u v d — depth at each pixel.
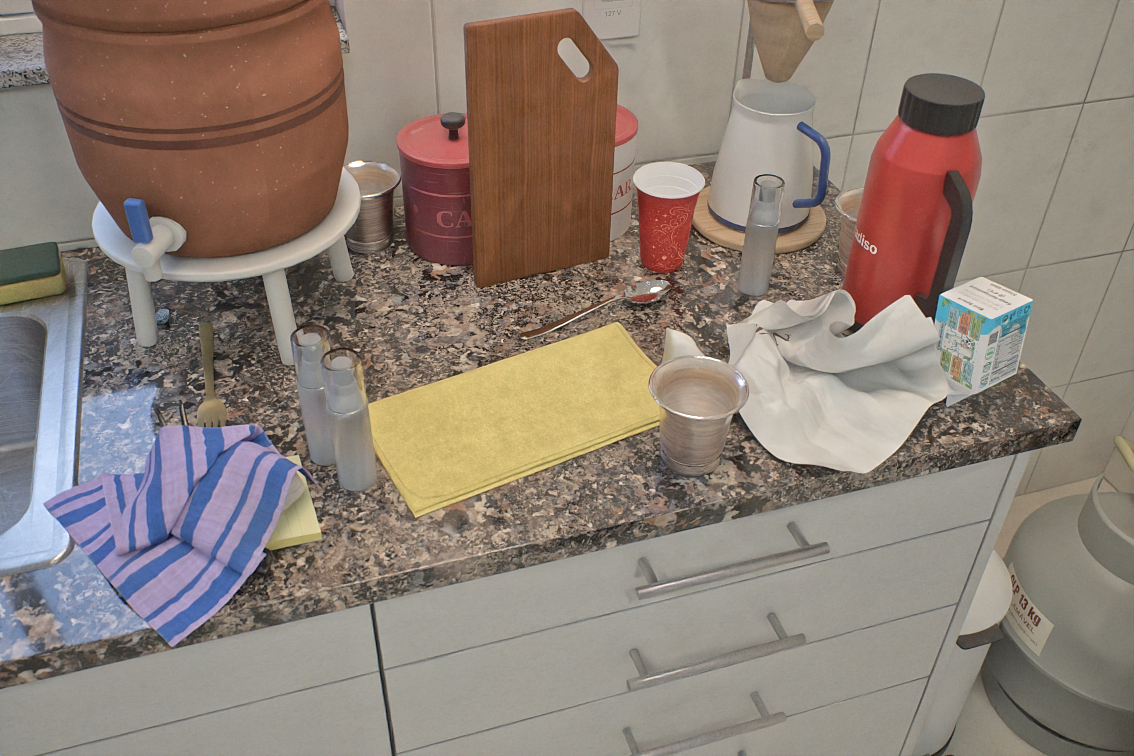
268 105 0.909
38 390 1.198
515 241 1.181
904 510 1.113
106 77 0.869
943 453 1.005
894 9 1.417
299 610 0.862
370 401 1.042
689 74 1.381
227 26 0.858
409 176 1.186
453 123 1.175
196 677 0.932
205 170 0.917
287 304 1.046
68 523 0.902
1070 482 2.266
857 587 1.175
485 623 1.011
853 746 1.410
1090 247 1.828
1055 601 1.598
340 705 1.019
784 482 0.964
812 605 1.169
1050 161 1.675
